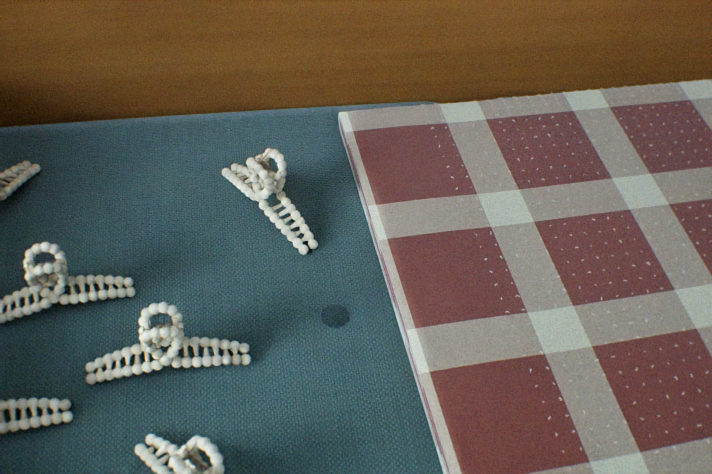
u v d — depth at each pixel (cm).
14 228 66.8
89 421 56.2
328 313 62.8
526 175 71.3
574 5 77.1
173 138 74.4
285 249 66.8
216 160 72.9
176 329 54.8
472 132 74.4
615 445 55.2
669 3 78.3
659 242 67.2
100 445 55.1
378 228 66.3
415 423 57.4
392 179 69.8
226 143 74.3
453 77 81.5
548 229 67.4
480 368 58.4
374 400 58.4
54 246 58.7
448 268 64.0
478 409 56.2
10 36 71.0
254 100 80.1
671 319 62.2
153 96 78.0
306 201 70.3
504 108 76.7
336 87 80.4
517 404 56.7
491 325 60.8
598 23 79.0
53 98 76.4
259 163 66.3
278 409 57.6
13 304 62.0
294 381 59.1
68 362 59.1
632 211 69.2
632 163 73.0
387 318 63.0
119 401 57.3
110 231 67.1
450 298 62.2
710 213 69.6
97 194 69.6
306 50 76.7
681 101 79.0
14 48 71.9
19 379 58.0
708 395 58.1
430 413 56.6
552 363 59.1
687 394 58.0
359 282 65.1
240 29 74.0
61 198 69.2
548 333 60.8
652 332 61.4
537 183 70.8
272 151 65.7
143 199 69.5
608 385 58.2
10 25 70.2
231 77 77.7
